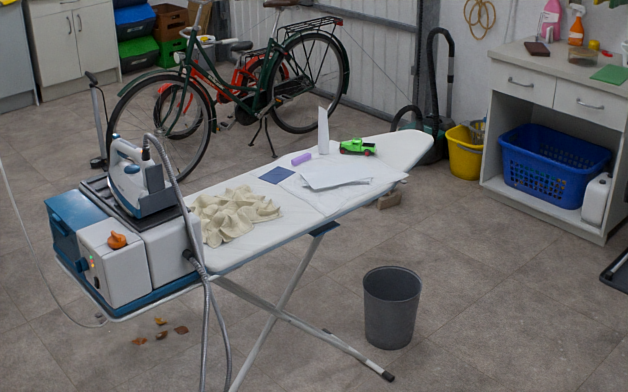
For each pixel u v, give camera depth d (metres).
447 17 4.040
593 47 3.271
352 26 4.680
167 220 1.506
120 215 1.523
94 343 2.651
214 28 5.871
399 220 3.498
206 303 1.515
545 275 3.030
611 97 2.859
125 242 1.423
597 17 3.282
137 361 2.558
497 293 2.921
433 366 2.522
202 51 3.673
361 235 3.373
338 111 4.876
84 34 5.157
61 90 5.262
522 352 2.572
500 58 3.228
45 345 2.632
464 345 2.623
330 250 3.256
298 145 4.354
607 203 3.076
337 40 4.364
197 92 3.747
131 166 1.559
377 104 4.760
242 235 1.758
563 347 2.585
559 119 3.661
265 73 4.088
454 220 3.488
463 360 2.546
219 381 2.466
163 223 1.503
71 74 5.206
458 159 3.850
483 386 2.414
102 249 1.408
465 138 4.048
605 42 3.297
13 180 3.971
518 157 3.464
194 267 1.568
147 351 2.613
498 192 3.583
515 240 3.304
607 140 3.466
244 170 4.041
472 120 4.049
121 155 1.558
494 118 3.499
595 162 3.475
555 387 2.389
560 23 3.463
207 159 4.186
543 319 2.748
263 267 3.134
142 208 1.471
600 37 3.309
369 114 4.818
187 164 4.127
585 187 3.292
